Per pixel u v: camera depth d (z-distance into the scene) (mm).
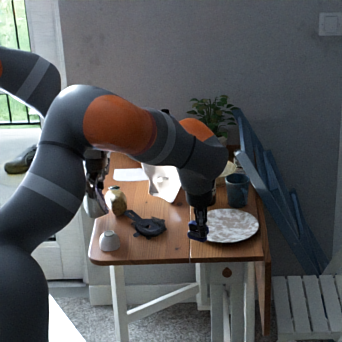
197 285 3201
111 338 3226
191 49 2922
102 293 3394
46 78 2179
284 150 3136
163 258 2383
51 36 3046
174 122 1982
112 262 2377
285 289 2744
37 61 2181
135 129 1766
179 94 3003
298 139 3118
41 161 1742
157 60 2935
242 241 2467
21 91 2176
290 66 2973
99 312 3378
